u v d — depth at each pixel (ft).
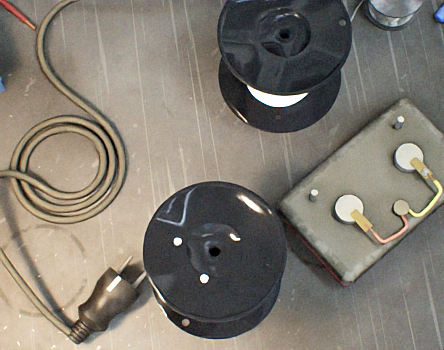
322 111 3.098
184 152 3.076
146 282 2.961
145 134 3.095
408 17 3.158
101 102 3.127
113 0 3.228
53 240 3.001
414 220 2.875
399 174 2.911
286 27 2.861
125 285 2.839
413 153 2.895
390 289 2.946
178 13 3.212
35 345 2.911
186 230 2.686
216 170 3.059
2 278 2.969
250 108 3.104
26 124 3.109
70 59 3.170
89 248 2.992
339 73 3.134
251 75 2.814
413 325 2.915
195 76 3.149
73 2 3.131
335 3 2.875
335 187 2.902
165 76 3.150
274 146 3.079
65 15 3.215
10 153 3.082
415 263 2.968
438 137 2.943
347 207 2.850
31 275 2.971
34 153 3.081
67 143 3.089
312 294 2.945
